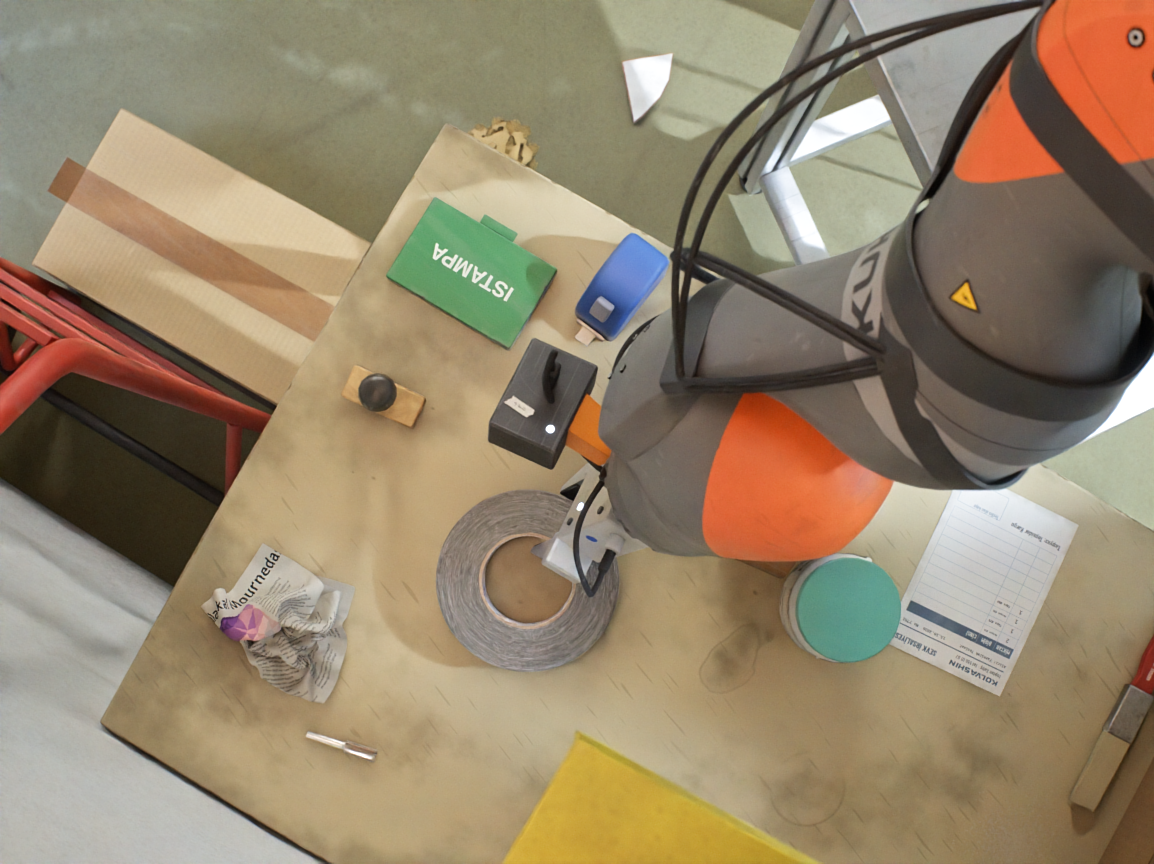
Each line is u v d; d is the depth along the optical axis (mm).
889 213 2128
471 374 1257
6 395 1065
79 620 1571
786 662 1241
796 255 1991
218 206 1920
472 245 1249
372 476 1251
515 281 1247
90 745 1181
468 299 1246
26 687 1227
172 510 2097
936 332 715
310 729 1236
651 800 573
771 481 886
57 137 2135
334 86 2140
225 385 2109
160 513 2096
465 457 1253
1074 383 715
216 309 1910
